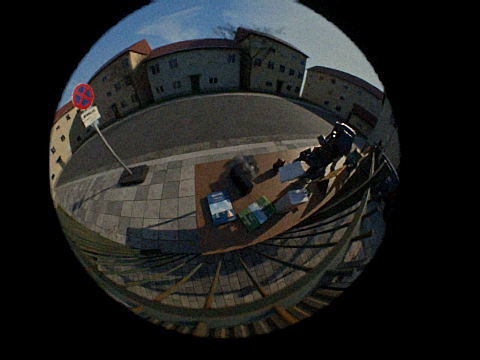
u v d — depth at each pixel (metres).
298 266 0.105
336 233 0.619
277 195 0.502
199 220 0.422
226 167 0.660
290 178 0.344
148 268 0.184
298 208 0.414
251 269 0.620
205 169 0.650
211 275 0.584
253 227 0.376
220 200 0.475
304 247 0.187
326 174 0.572
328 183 0.510
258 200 0.470
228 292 0.433
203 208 0.467
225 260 0.712
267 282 0.476
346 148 0.149
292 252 0.672
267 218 0.399
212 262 0.694
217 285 0.498
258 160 0.701
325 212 0.389
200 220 0.422
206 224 0.409
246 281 0.521
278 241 0.806
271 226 0.386
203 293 0.412
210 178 0.599
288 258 0.633
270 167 0.651
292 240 0.777
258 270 0.601
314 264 0.459
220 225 0.407
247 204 0.479
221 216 0.417
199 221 0.418
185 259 0.692
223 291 0.443
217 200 0.475
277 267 0.586
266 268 0.603
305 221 0.565
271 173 0.615
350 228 0.077
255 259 0.698
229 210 0.438
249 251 0.771
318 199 0.442
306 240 0.727
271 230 0.372
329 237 0.631
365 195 0.108
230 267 0.653
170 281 0.460
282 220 0.399
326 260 0.060
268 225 0.392
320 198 0.443
